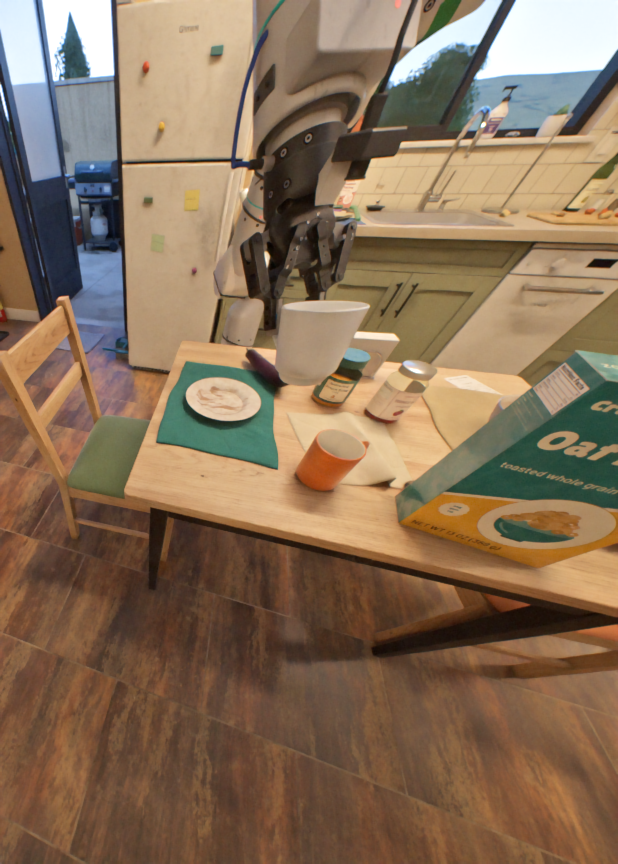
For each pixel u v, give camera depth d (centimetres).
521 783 78.8
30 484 153.9
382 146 22.2
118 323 290.4
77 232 513.0
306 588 114.4
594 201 146.3
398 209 163.8
